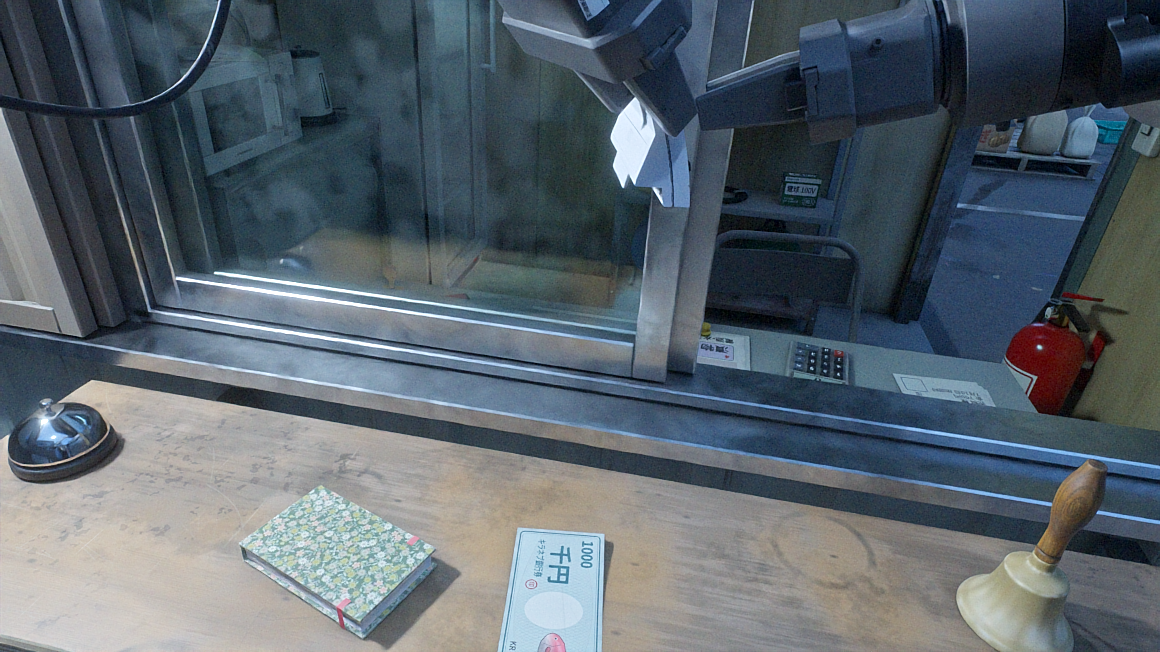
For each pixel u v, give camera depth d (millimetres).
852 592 561
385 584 518
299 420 722
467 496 636
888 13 399
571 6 300
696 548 594
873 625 534
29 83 647
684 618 531
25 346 773
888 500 723
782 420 685
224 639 496
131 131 689
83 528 580
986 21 337
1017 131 6106
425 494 636
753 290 1759
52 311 746
